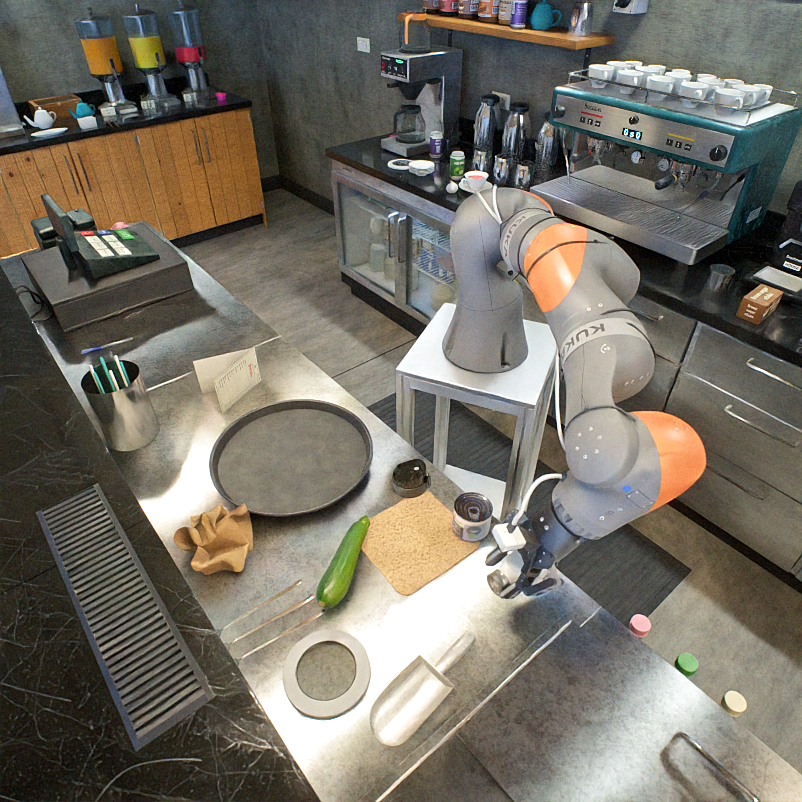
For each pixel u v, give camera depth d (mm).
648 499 736
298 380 1502
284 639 963
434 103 2886
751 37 1946
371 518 1154
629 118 1860
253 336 1660
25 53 3482
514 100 2814
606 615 994
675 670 919
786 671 1802
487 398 1482
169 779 629
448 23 2608
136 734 657
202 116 3729
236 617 993
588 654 927
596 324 864
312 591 1032
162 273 1776
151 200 3792
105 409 1220
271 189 5024
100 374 1284
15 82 3523
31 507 924
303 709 867
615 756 811
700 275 1940
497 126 2804
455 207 2436
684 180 1888
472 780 795
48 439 1046
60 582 819
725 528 2059
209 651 742
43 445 1034
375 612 1001
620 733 835
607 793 776
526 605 1010
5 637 754
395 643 958
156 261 1809
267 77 4495
